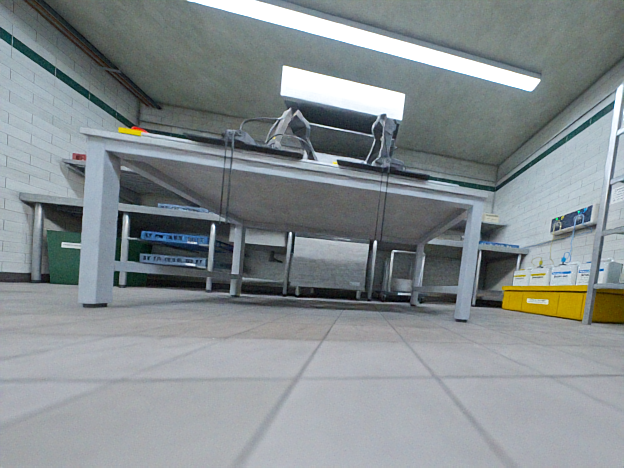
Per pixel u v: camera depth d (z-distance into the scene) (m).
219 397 0.213
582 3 1.257
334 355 0.365
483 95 1.874
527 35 1.426
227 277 1.343
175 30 1.531
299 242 1.797
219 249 1.876
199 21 1.468
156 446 0.147
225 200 1.108
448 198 0.863
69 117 1.671
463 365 0.357
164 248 2.222
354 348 0.415
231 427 0.171
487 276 2.850
